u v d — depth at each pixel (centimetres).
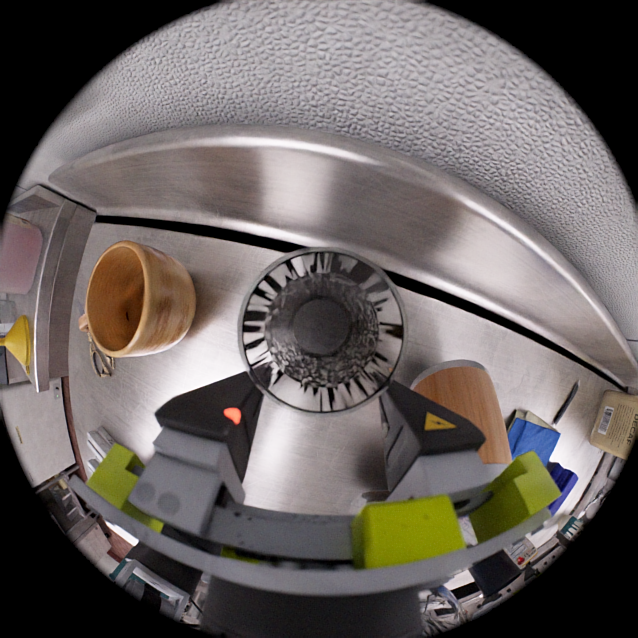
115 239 17.4
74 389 17.1
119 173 9.5
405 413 7.0
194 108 7.2
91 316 10.7
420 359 18.2
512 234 8.0
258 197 13.0
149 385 17.6
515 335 18.5
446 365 13.5
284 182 10.6
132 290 15.7
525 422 17.4
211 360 17.8
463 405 10.5
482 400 10.4
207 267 17.8
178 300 13.5
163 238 17.6
